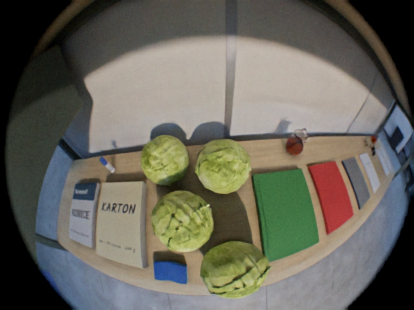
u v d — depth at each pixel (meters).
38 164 0.104
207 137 0.637
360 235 0.307
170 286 0.242
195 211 0.258
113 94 0.376
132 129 0.539
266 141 0.552
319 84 0.382
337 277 0.210
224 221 0.375
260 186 0.414
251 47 0.302
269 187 0.409
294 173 0.431
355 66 0.226
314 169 0.438
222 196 0.424
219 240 0.340
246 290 0.148
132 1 0.120
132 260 0.258
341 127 0.608
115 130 0.524
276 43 0.278
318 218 0.333
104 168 0.500
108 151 0.640
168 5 0.169
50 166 0.757
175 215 0.245
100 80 0.310
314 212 0.333
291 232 0.310
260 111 0.525
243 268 0.176
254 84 0.419
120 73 0.318
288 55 0.307
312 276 0.296
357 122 0.551
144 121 0.514
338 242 0.246
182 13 0.201
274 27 0.230
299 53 0.290
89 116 0.418
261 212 0.363
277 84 0.413
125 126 0.517
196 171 0.374
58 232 0.249
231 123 0.575
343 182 0.380
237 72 0.381
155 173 0.348
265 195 0.395
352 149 0.501
